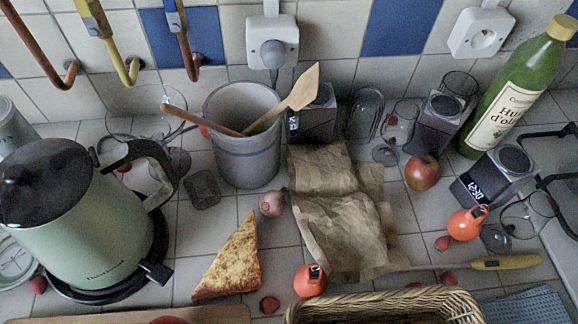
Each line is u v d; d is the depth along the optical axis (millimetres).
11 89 609
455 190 617
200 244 566
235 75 646
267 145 534
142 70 612
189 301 517
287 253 563
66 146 405
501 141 692
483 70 712
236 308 496
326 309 476
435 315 511
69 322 478
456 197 619
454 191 619
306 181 604
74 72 573
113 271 471
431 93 611
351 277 537
